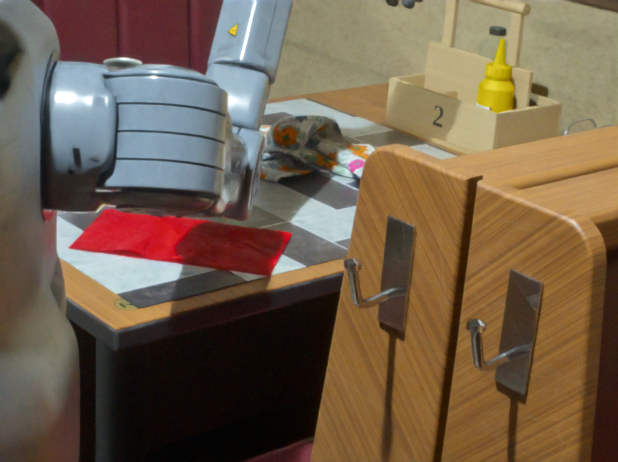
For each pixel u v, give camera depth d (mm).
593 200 970
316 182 1973
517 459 967
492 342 966
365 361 1081
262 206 1854
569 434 923
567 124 2303
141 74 1089
